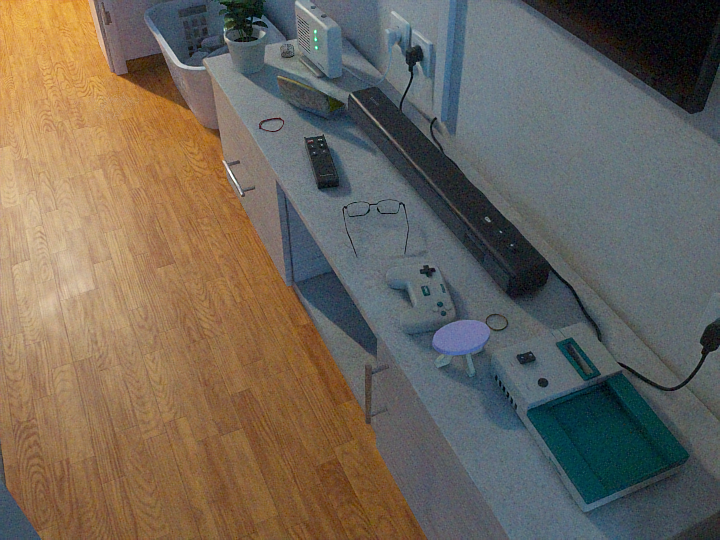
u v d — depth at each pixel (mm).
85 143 2503
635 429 1063
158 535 1468
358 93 1709
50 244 2121
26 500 1524
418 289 1289
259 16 1810
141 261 2064
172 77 2751
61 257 2079
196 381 1754
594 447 1042
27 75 2863
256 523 1487
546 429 1054
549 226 1423
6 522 150
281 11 2573
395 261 1380
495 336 1242
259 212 1938
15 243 2126
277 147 1659
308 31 1871
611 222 1243
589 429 1064
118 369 1781
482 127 1545
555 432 1050
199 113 2518
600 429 1064
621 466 1019
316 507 1512
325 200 1516
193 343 1841
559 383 1096
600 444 1045
